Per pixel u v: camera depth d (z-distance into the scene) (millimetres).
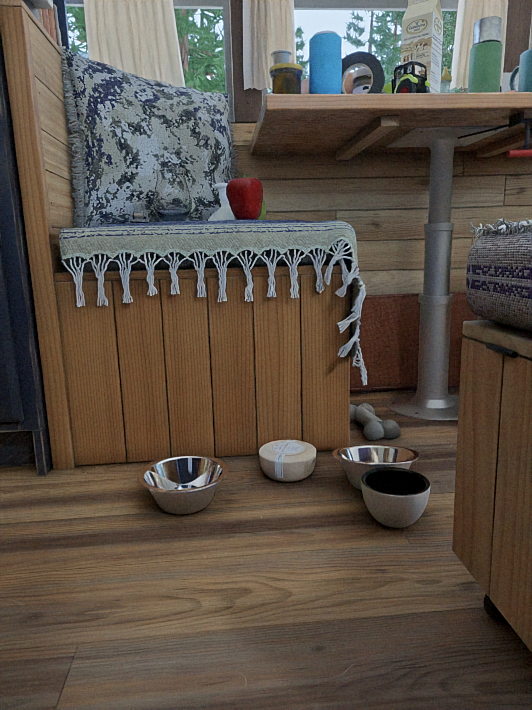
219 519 898
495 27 1378
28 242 1024
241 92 1504
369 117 1118
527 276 477
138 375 1106
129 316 1080
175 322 1091
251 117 1520
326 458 1142
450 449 1175
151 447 1140
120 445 1133
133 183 1251
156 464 983
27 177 1001
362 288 1017
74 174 1213
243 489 1006
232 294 1090
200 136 1380
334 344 1132
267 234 1045
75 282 1030
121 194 1243
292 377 1138
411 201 1611
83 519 911
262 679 567
